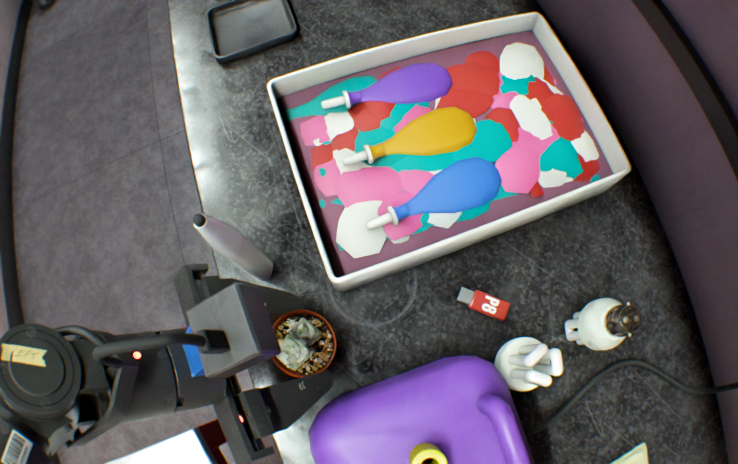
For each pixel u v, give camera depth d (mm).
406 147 402
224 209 437
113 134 1461
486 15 506
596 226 433
